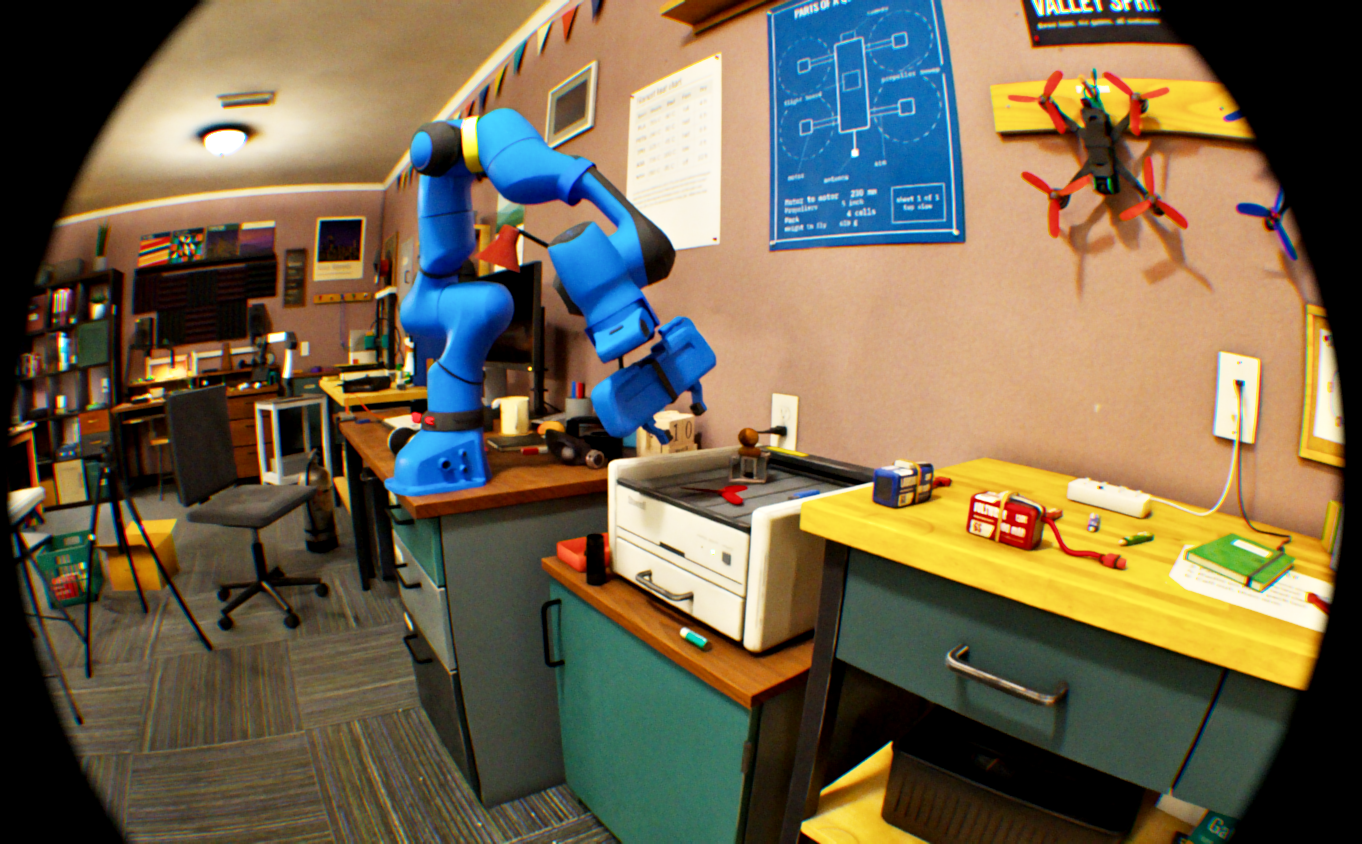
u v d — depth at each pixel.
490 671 1.147
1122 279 0.666
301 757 1.224
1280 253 0.429
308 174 3.731
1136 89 0.536
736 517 0.814
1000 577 0.446
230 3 1.175
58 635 1.326
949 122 0.839
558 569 1.058
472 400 1.124
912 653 0.547
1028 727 0.442
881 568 0.572
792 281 1.194
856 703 0.859
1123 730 0.362
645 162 1.531
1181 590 0.351
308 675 1.615
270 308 4.112
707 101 1.304
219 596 1.984
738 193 1.277
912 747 0.706
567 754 1.185
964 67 0.783
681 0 1.146
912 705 0.999
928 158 0.891
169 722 1.168
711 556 0.810
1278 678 0.231
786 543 0.752
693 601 0.849
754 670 0.740
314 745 1.287
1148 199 0.546
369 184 4.364
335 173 3.869
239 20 1.325
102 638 1.443
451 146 0.854
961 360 0.921
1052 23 0.617
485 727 1.158
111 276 2.786
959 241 0.880
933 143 0.875
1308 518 0.442
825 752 0.673
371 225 4.512
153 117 1.789
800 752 0.680
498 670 1.158
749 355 1.321
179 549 2.455
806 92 1.070
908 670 0.552
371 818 1.077
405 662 1.794
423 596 1.172
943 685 0.519
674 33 1.359
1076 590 0.389
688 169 1.396
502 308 1.060
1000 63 0.726
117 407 2.900
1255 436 0.517
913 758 0.624
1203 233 0.534
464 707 1.128
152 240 3.216
